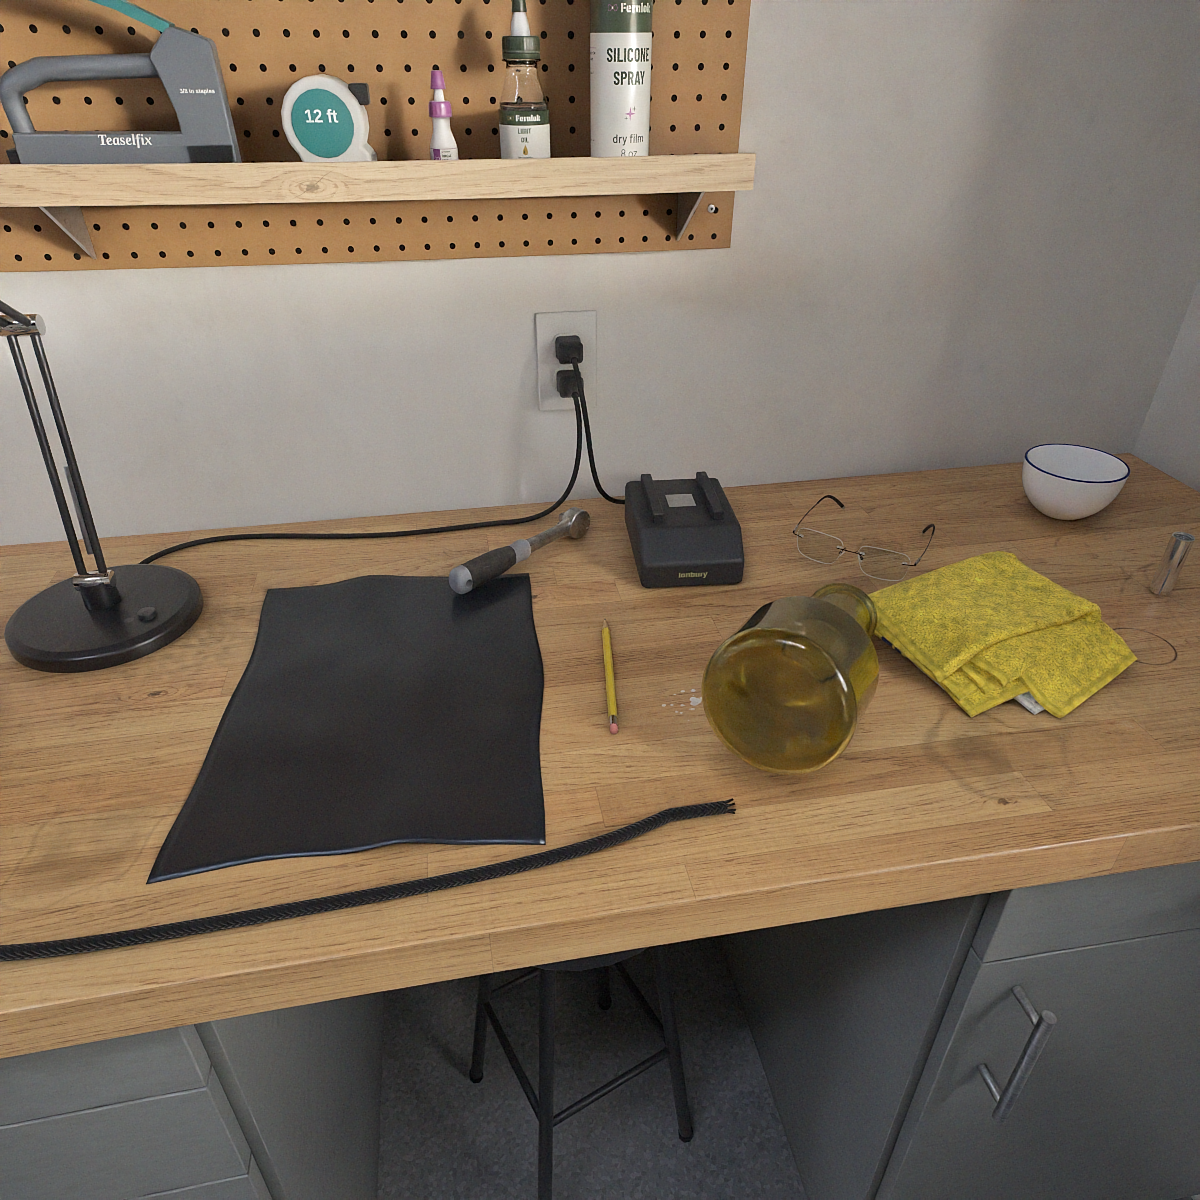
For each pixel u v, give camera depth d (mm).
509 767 672
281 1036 799
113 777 666
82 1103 610
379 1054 1361
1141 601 872
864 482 1106
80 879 587
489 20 781
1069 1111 928
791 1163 1259
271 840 611
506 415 1009
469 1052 1393
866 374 1064
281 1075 787
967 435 1140
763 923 599
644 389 1022
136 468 966
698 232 913
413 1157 1266
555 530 950
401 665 780
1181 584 898
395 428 994
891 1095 910
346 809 635
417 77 794
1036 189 977
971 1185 994
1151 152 978
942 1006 798
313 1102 899
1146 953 769
